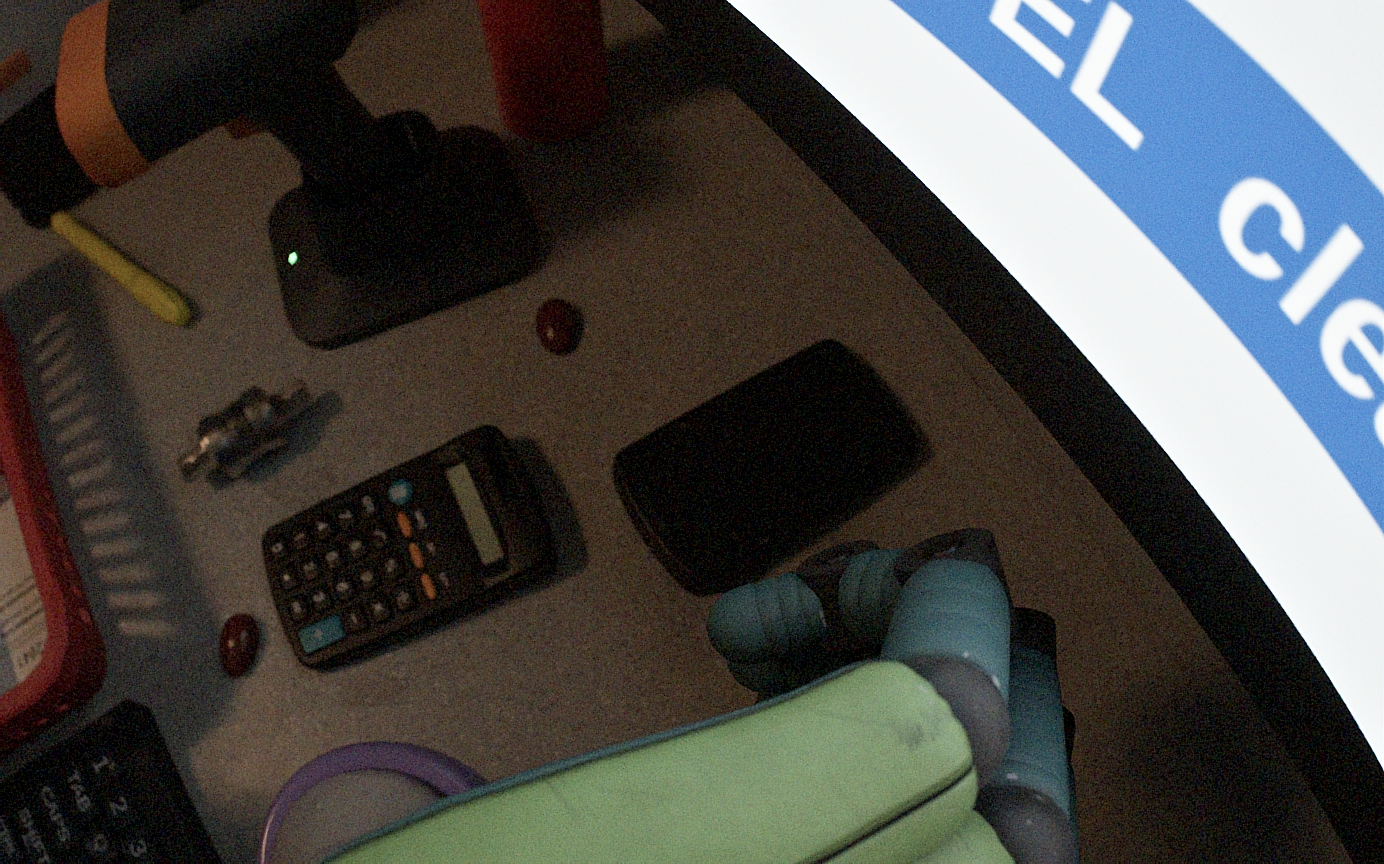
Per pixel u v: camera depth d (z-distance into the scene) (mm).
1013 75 92
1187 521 100
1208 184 77
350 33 307
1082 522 378
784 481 374
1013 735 105
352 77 495
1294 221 70
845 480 375
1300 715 93
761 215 447
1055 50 85
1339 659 84
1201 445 93
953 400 405
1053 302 104
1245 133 70
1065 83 87
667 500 369
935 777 79
